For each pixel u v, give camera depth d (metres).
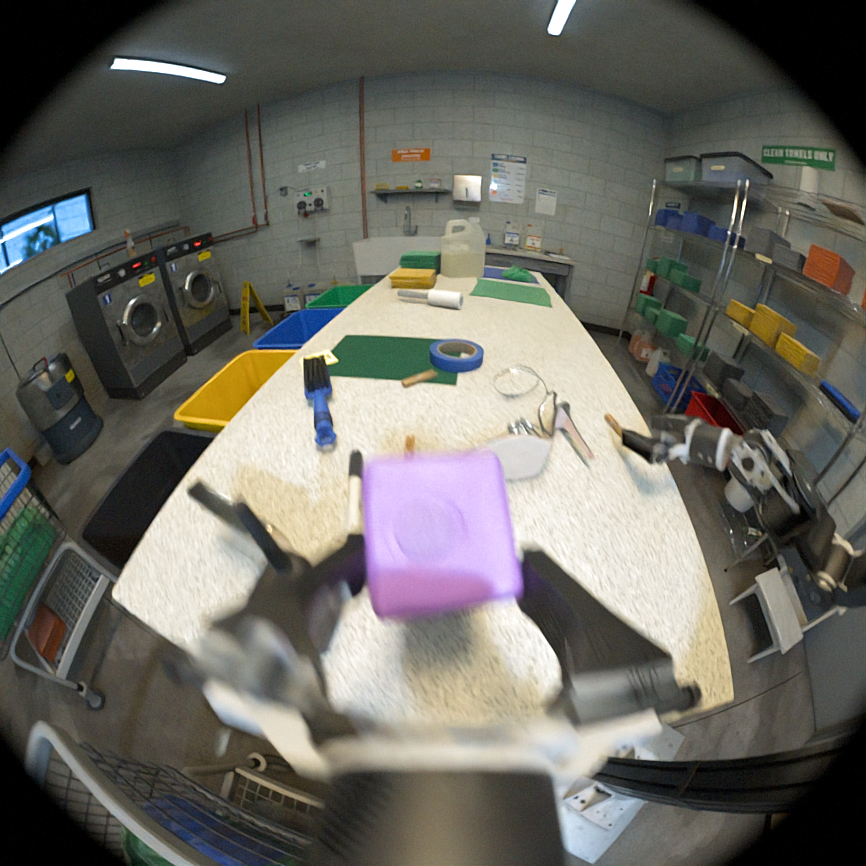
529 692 0.207
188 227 2.839
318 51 1.034
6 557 0.344
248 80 1.190
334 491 0.378
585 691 0.063
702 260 1.647
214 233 2.982
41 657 0.354
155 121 1.147
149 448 0.643
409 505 0.139
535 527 0.340
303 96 1.784
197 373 2.512
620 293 2.908
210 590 0.265
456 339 0.657
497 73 1.515
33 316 1.190
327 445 0.421
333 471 0.403
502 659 0.233
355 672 0.223
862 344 0.387
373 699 0.205
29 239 6.636
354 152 2.309
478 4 0.546
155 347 2.246
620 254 2.609
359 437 0.454
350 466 0.388
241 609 0.083
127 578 0.250
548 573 0.120
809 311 0.716
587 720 0.056
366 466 0.146
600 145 1.846
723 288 1.135
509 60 1.253
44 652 0.368
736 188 0.756
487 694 0.209
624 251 2.572
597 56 0.851
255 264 3.306
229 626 0.074
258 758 0.514
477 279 1.223
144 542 0.293
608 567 0.295
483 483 0.143
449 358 0.587
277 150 2.257
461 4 0.562
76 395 1.508
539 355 0.671
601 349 2.902
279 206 2.764
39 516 0.527
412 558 0.130
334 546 0.129
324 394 0.496
